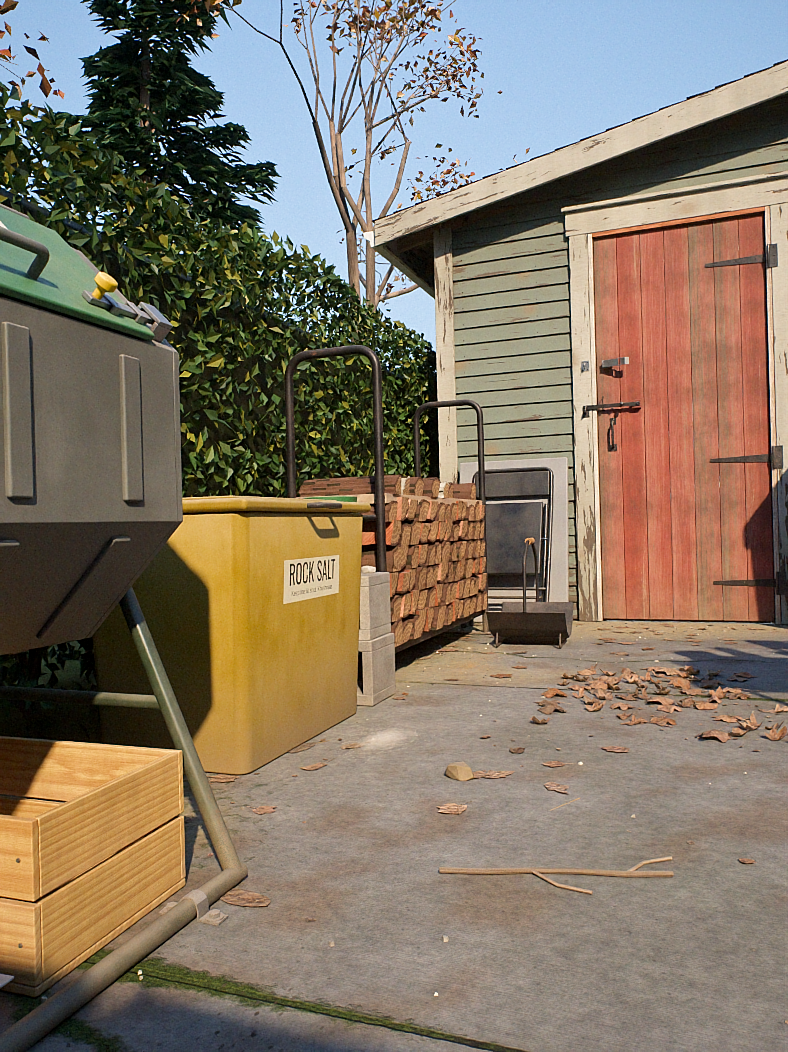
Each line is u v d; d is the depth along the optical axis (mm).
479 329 4407
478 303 4403
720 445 3959
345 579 2166
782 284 3832
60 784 1256
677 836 1330
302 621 1937
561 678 2691
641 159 4086
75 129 2083
